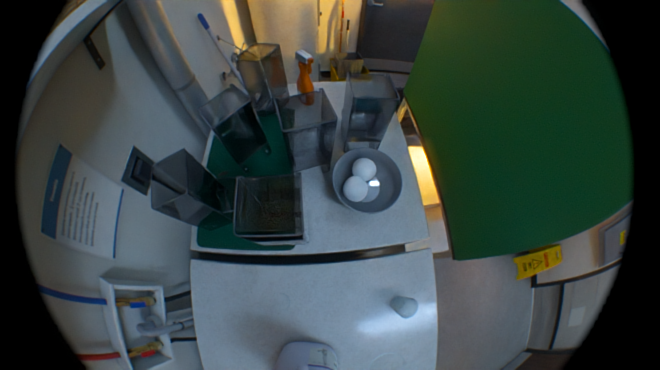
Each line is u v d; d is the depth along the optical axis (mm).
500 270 1237
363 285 461
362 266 485
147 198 425
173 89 499
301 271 479
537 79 215
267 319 413
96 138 224
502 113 370
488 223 452
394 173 552
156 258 414
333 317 422
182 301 470
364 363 350
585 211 106
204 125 697
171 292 431
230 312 412
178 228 566
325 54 1968
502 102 360
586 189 109
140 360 136
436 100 701
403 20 1620
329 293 453
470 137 531
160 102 478
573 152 148
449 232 677
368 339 388
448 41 518
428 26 603
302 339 390
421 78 783
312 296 448
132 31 249
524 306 964
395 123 698
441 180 733
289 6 960
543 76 192
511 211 358
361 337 392
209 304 416
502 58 308
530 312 890
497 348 802
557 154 199
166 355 232
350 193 506
